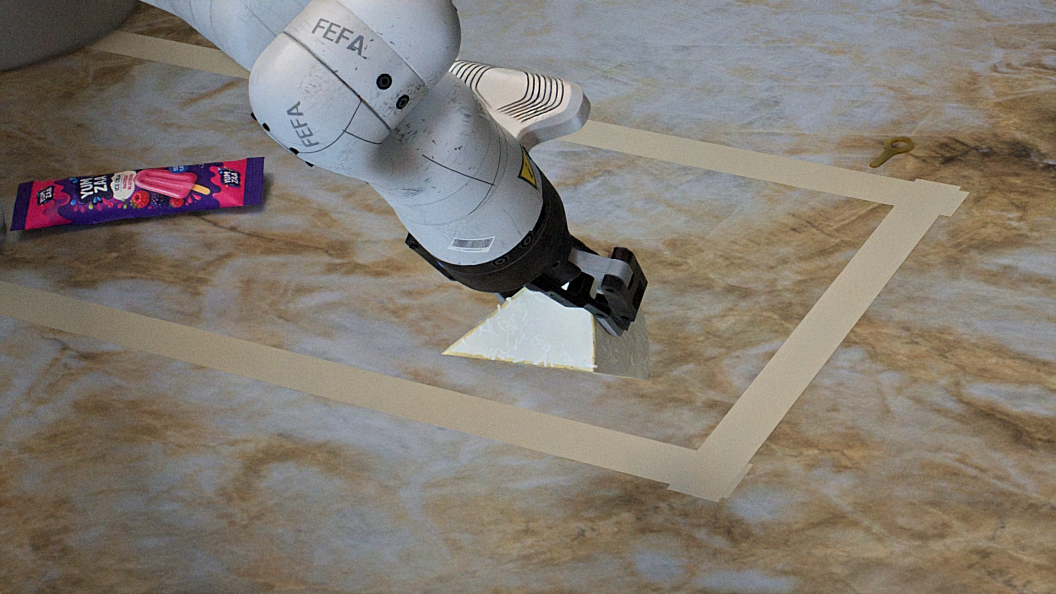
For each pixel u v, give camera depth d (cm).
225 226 184.5
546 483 153.0
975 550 144.1
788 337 165.5
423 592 144.3
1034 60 198.8
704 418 157.9
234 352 168.8
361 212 184.8
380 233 181.8
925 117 191.6
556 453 155.7
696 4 212.7
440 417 160.1
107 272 179.7
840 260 173.8
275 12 113.7
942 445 153.5
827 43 204.2
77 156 196.2
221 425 161.2
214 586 146.2
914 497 149.0
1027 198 179.5
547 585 144.1
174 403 163.8
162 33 215.6
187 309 174.3
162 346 170.2
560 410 159.9
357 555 147.9
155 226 185.2
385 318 171.3
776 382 160.9
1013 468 150.9
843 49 203.0
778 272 173.0
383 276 176.4
